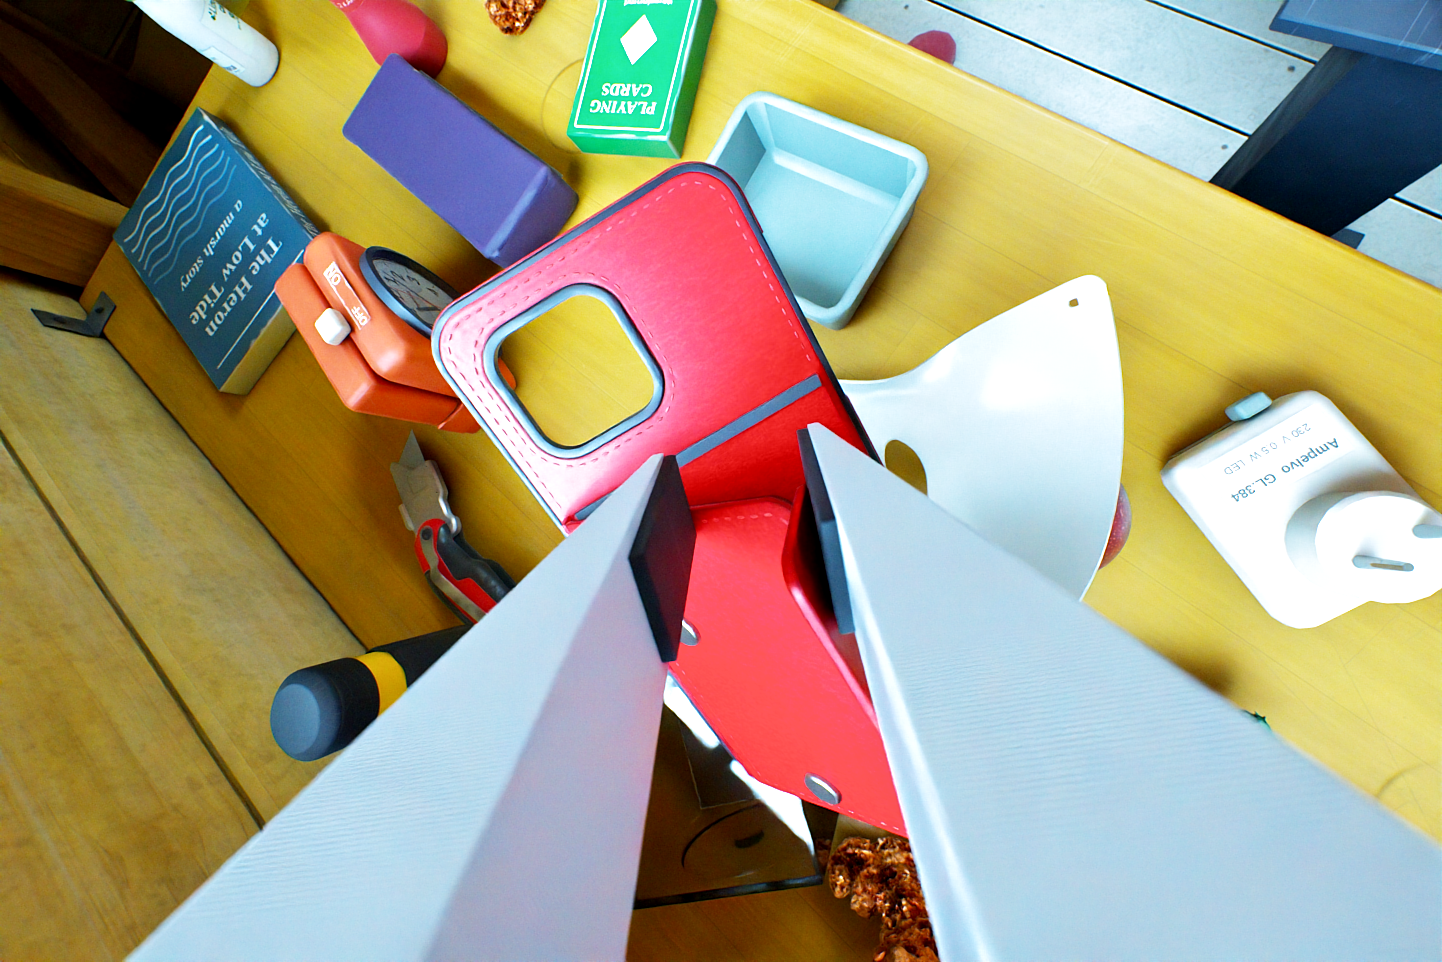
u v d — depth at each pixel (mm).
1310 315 236
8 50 781
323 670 165
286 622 349
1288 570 209
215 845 236
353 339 273
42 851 204
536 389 342
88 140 678
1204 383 245
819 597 71
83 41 1020
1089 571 181
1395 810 215
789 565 68
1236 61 917
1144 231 256
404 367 270
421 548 330
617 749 53
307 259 285
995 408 231
